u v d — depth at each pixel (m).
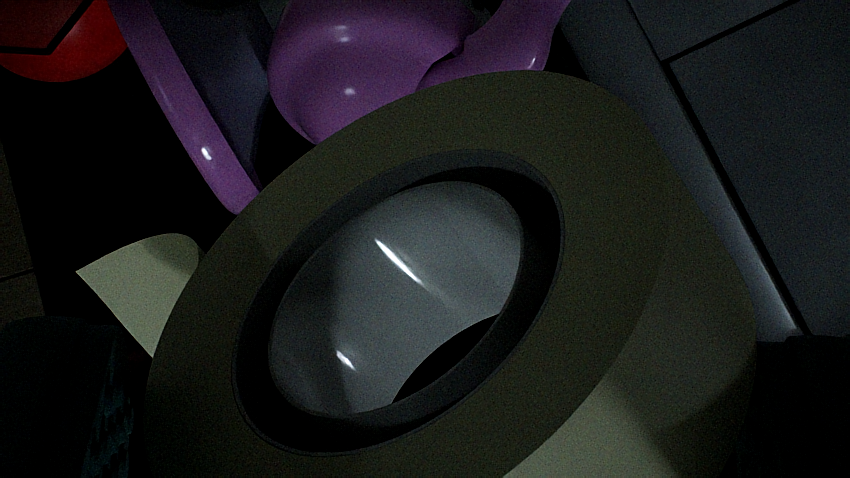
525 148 0.185
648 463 0.167
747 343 0.179
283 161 2.445
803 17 1.031
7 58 0.673
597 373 0.162
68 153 2.086
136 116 2.492
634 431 0.165
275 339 0.187
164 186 2.340
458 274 0.198
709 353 0.172
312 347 0.192
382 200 0.192
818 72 1.042
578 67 2.193
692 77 1.051
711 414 0.172
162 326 0.217
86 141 2.362
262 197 0.202
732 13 1.034
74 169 2.080
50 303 2.067
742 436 0.186
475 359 0.171
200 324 0.194
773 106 1.052
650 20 1.040
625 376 0.163
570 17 1.048
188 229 2.425
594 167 0.179
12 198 2.091
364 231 0.193
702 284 0.173
